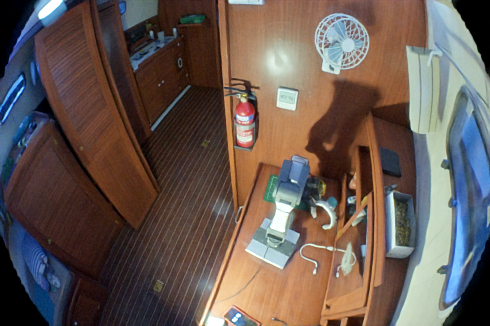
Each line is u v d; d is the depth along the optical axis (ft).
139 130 7.874
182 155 7.996
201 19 7.916
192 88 11.094
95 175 4.004
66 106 2.874
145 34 8.265
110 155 4.426
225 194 6.903
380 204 1.794
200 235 5.983
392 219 1.575
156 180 7.247
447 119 1.219
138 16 7.263
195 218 6.341
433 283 0.743
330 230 3.319
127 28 7.020
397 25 1.735
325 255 3.040
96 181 4.068
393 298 1.217
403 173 2.103
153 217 6.311
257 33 2.523
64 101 2.779
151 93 8.258
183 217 6.353
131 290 4.686
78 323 2.710
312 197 3.357
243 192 5.263
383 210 1.701
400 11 1.573
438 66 1.041
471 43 0.394
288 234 3.259
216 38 8.875
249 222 3.475
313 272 2.857
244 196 5.382
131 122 7.299
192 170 7.535
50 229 3.033
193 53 9.794
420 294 0.854
